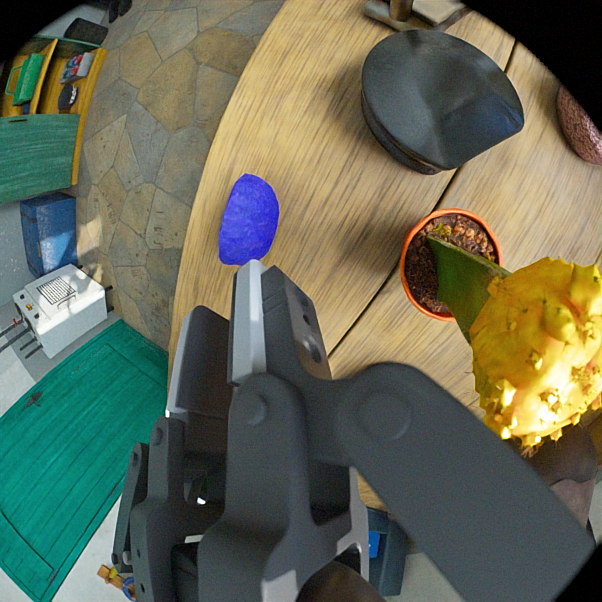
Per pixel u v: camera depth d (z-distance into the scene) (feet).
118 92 1.971
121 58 1.382
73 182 3.367
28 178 2.061
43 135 1.686
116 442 3.442
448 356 0.454
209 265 0.543
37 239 3.275
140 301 4.927
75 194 3.698
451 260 0.205
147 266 4.242
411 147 0.201
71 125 2.111
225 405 0.206
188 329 0.215
